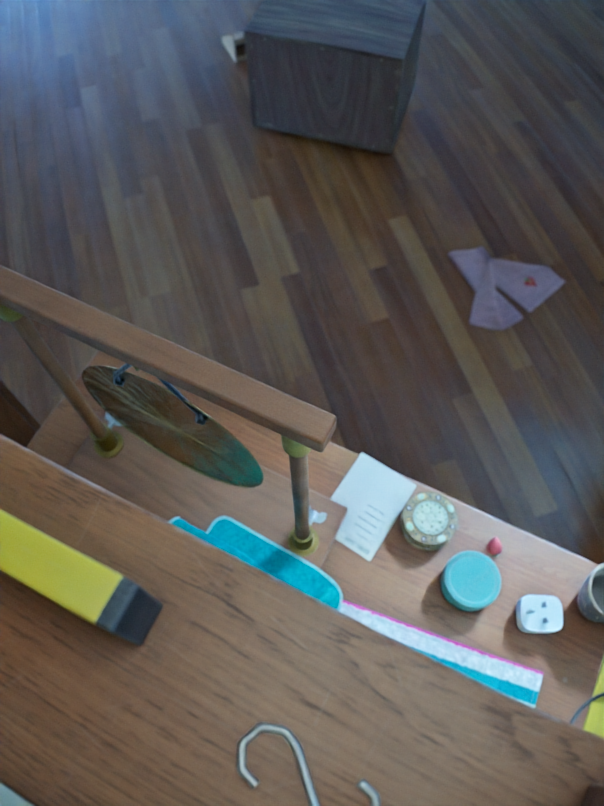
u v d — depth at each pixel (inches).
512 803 10.77
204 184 95.43
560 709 35.15
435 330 83.69
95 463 40.87
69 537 13.04
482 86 105.09
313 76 87.57
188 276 87.92
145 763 11.18
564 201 93.51
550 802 10.74
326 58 84.42
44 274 88.32
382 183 95.20
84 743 11.31
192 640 12.14
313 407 22.86
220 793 10.96
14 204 94.28
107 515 13.24
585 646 36.67
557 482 74.30
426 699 11.64
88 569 10.71
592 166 96.84
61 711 11.56
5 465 13.75
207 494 39.86
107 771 11.10
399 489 41.01
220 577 12.66
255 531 38.77
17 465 13.75
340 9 86.06
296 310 85.30
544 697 35.48
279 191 94.67
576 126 100.94
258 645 12.09
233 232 91.30
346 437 77.05
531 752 11.17
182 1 117.48
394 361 81.68
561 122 101.29
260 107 95.06
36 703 11.62
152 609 11.80
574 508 72.89
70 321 24.61
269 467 41.82
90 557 12.86
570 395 79.29
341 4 86.66
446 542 38.97
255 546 38.26
